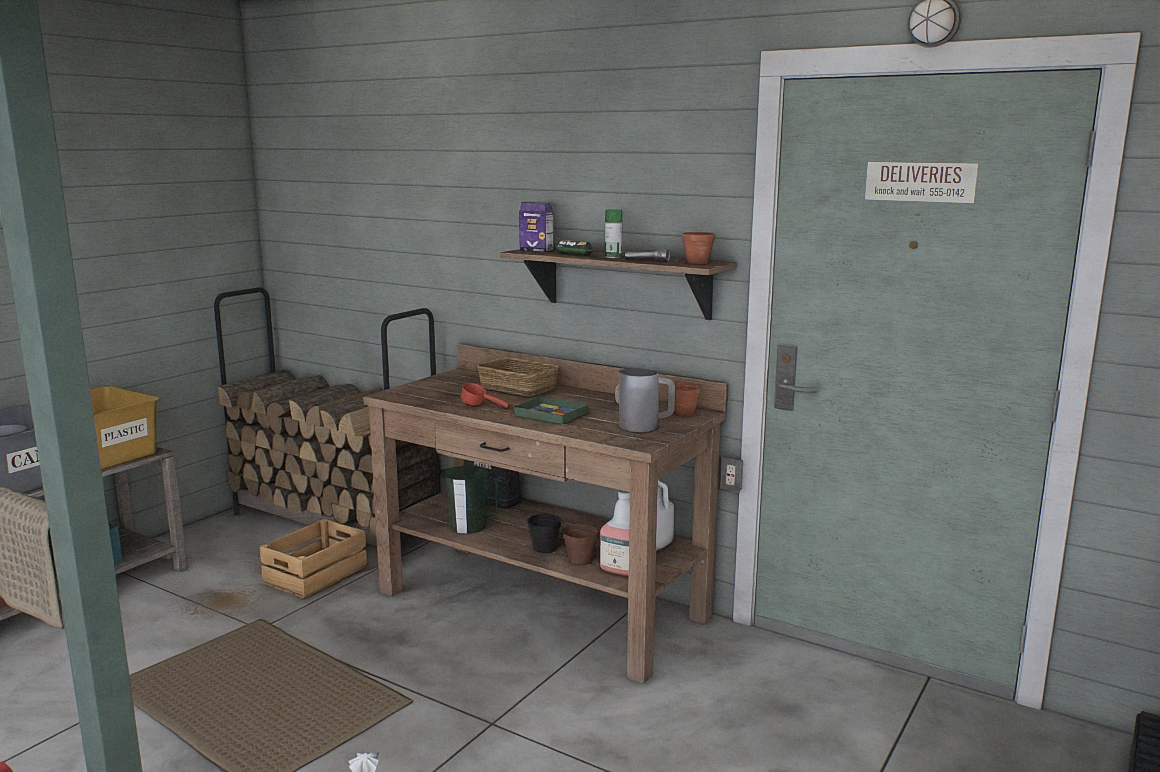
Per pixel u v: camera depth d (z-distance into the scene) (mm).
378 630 3662
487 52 3796
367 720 3082
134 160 4161
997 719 3108
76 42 3877
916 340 3124
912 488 3240
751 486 3561
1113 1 2632
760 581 3643
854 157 3104
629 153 3550
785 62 3147
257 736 2998
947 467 3160
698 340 3564
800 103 3161
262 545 3999
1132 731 3026
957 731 3044
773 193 3267
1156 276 2719
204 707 3150
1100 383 2858
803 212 3236
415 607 3843
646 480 3112
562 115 3671
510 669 3395
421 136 4073
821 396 3346
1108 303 2800
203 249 4517
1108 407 2860
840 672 3380
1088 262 2793
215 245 4570
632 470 3134
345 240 4458
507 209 3911
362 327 4524
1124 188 2715
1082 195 2774
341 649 3525
